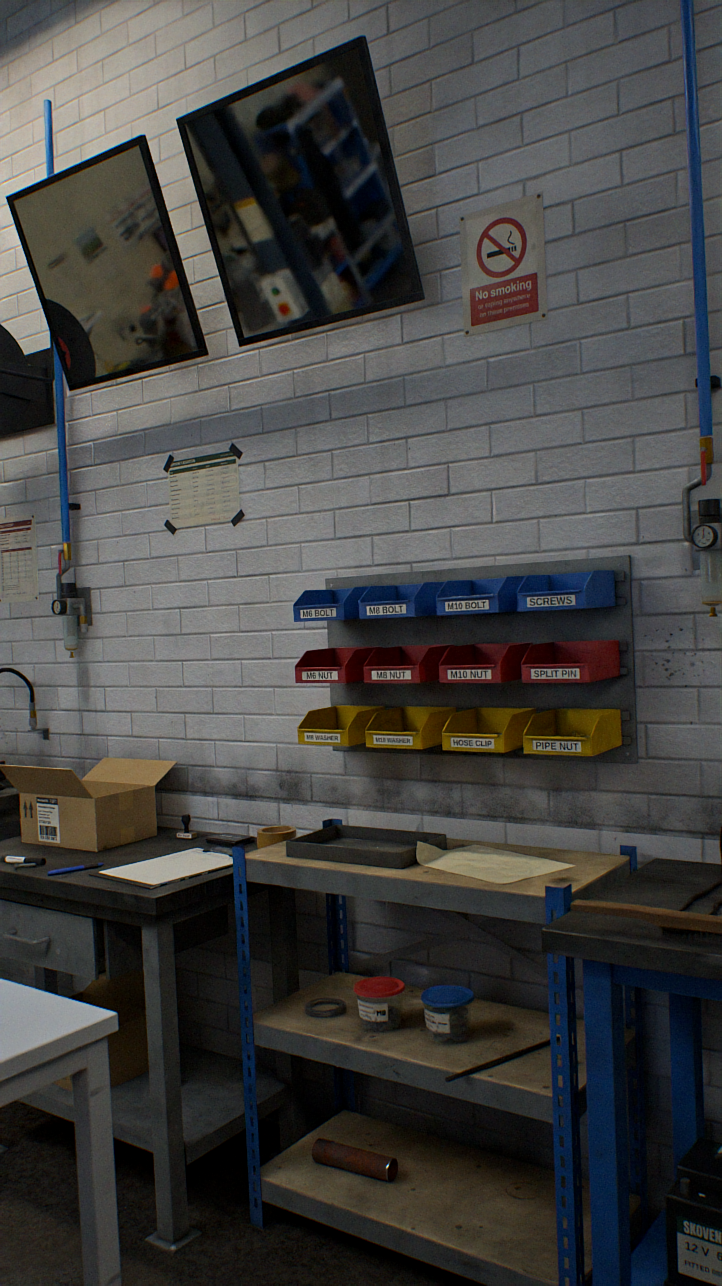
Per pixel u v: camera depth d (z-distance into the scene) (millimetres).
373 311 2413
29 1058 1172
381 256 2351
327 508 2608
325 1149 2330
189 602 2903
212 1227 2313
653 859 2102
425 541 2443
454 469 2389
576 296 2198
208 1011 2925
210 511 2838
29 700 3341
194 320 2703
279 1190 2265
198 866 2412
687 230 2055
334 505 2594
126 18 2961
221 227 2548
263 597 2743
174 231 2880
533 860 2136
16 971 3443
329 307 2477
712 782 2072
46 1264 2195
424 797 2473
